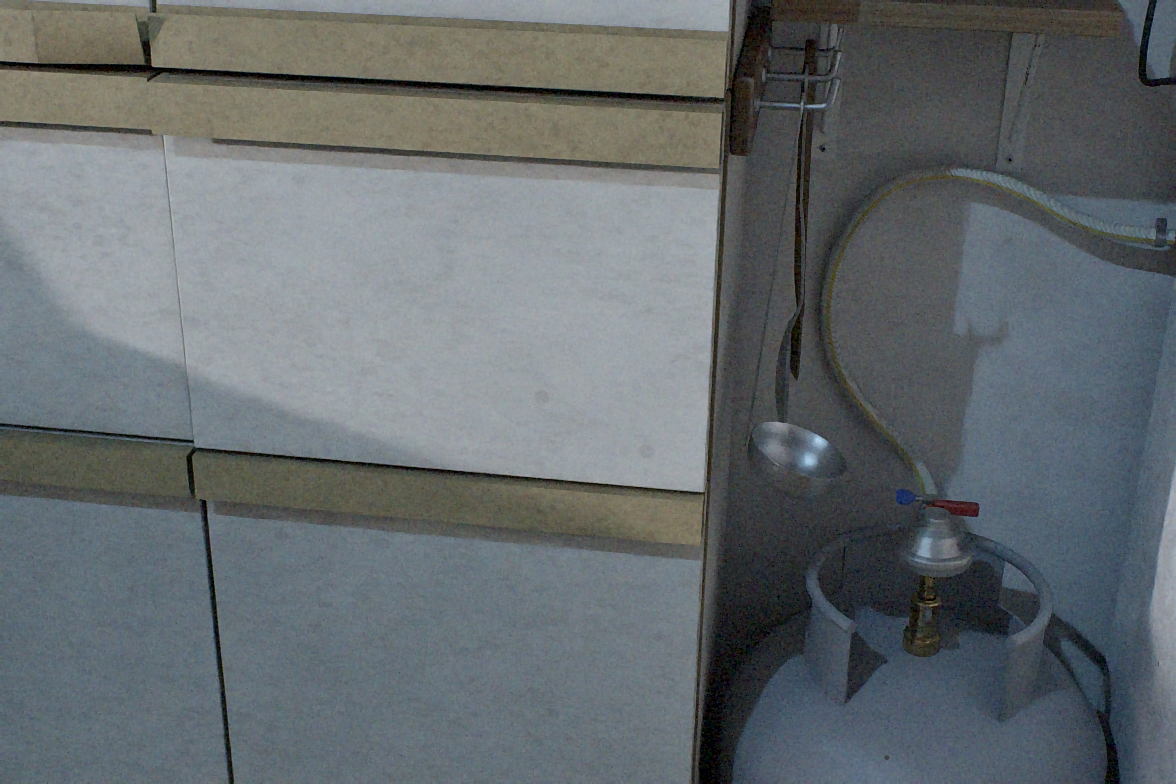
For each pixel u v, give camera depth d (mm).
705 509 1310
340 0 1170
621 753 1416
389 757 1460
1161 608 1384
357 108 1170
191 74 1210
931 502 1493
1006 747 1383
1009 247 1512
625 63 1137
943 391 1583
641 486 1286
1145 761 1398
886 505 1646
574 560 1340
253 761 1488
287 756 1479
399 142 1176
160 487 1353
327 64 1173
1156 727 1367
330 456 1321
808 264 1551
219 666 1454
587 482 1293
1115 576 1638
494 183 1198
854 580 1553
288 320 1274
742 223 1505
